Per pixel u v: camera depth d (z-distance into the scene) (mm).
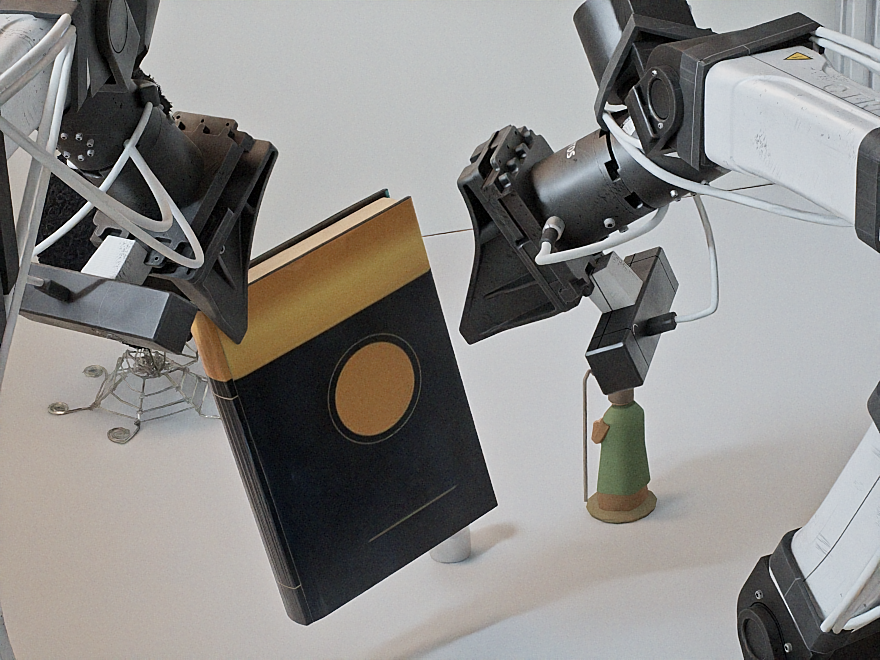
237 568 1630
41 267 1310
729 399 1841
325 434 1424
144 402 1873
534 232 1297
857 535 1146
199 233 1295
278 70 2058
